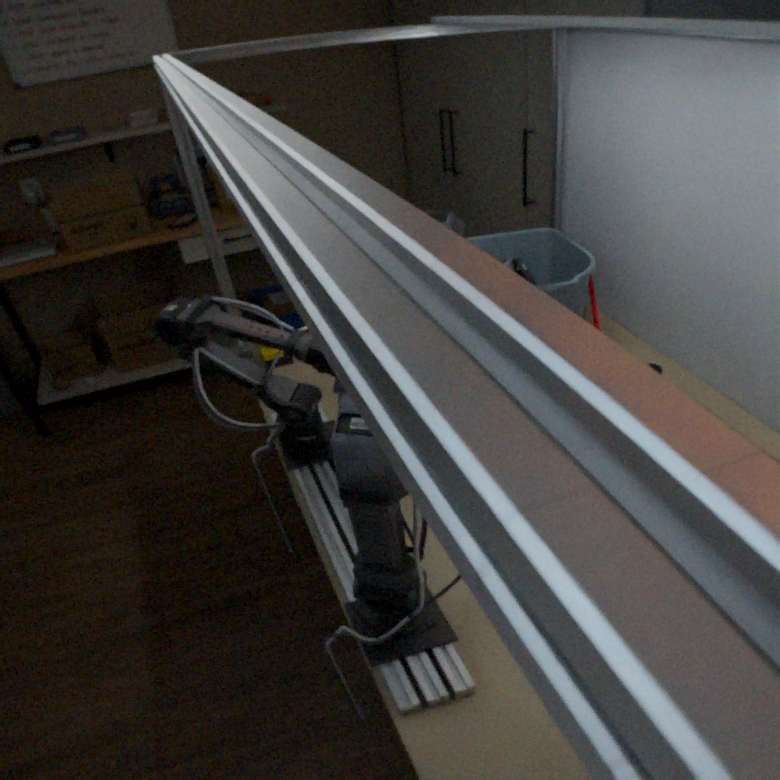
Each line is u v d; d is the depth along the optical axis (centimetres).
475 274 10.5
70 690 151.8
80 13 208.1
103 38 216.5
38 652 162.5
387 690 82.1
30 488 226.0
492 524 6.2
